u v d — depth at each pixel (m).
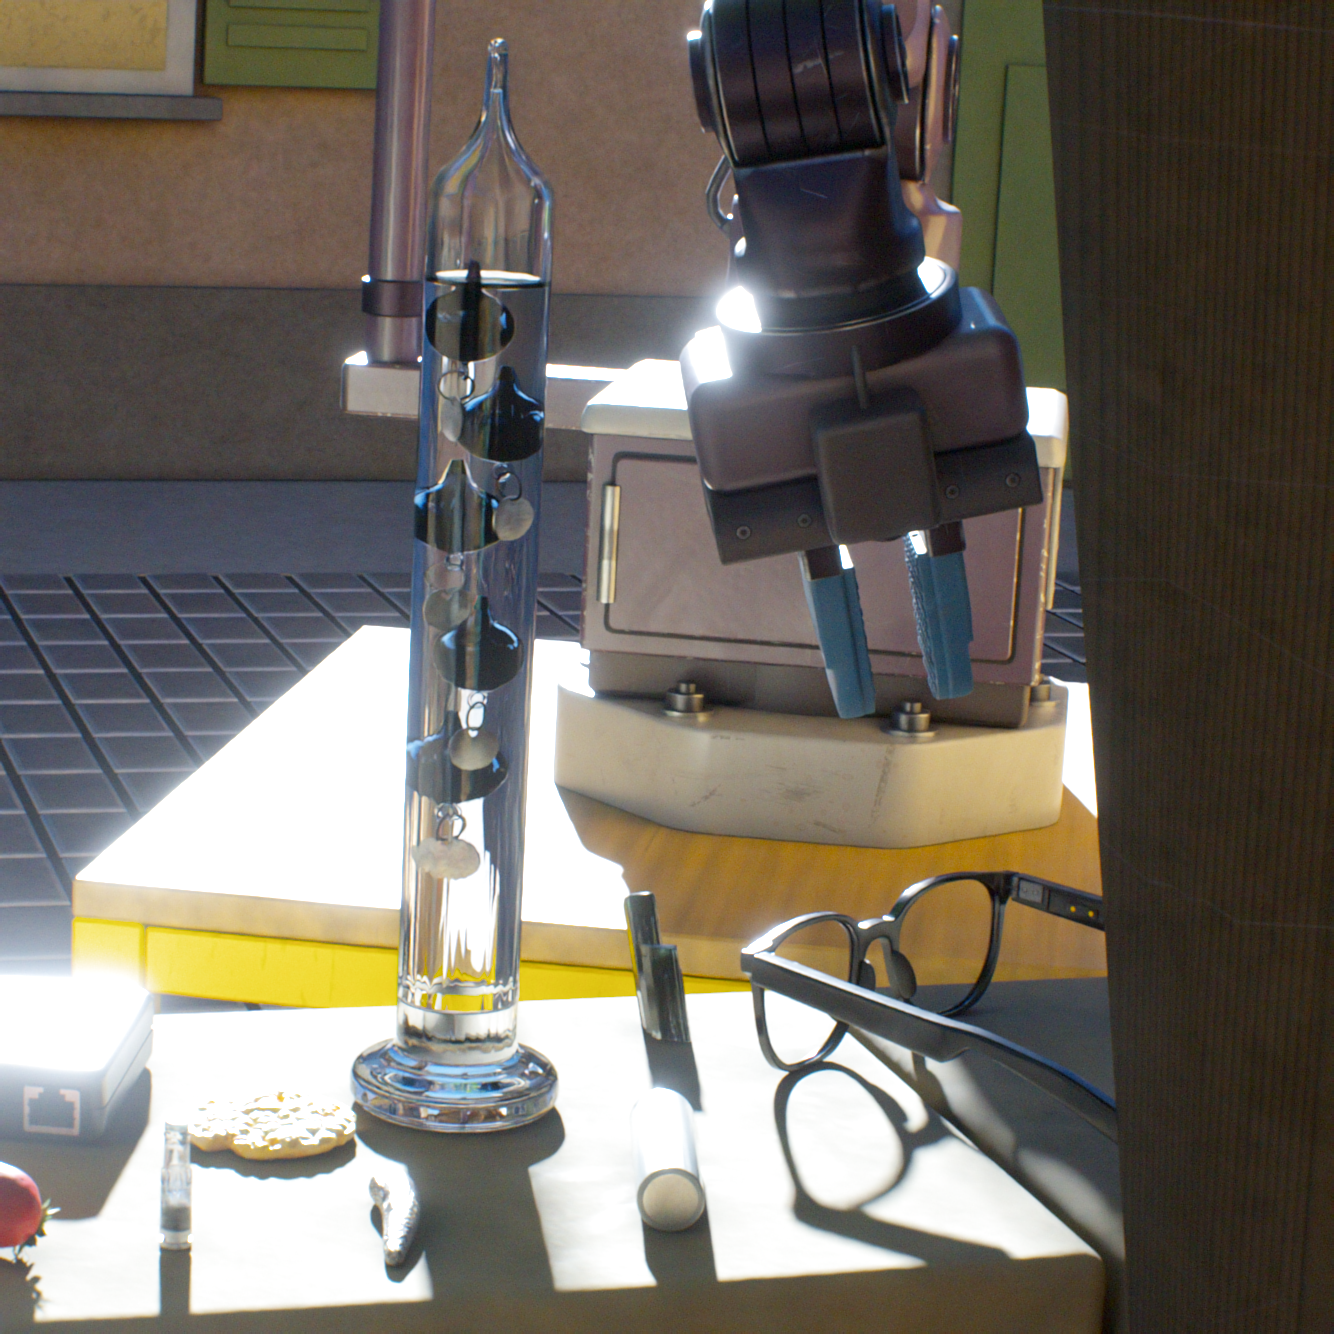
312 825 1.441
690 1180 0.907
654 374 1.579
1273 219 0.426
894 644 1.476
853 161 0.946
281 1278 0.862
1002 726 1.492
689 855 1.428
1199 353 0.441
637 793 1.486
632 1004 1.108
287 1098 0.978
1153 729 0.469
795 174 0.948
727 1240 0.907
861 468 0.950
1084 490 0.479
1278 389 0.433
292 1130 0.951
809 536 0.979
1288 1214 0.464
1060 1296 0.906
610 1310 0.867
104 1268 0.860
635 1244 0.900
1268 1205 0.467
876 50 0.932
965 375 0.964
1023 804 1.495
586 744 1.513
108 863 1.364
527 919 1.321
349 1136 0.960
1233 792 0.456
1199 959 0.467
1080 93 0.453
